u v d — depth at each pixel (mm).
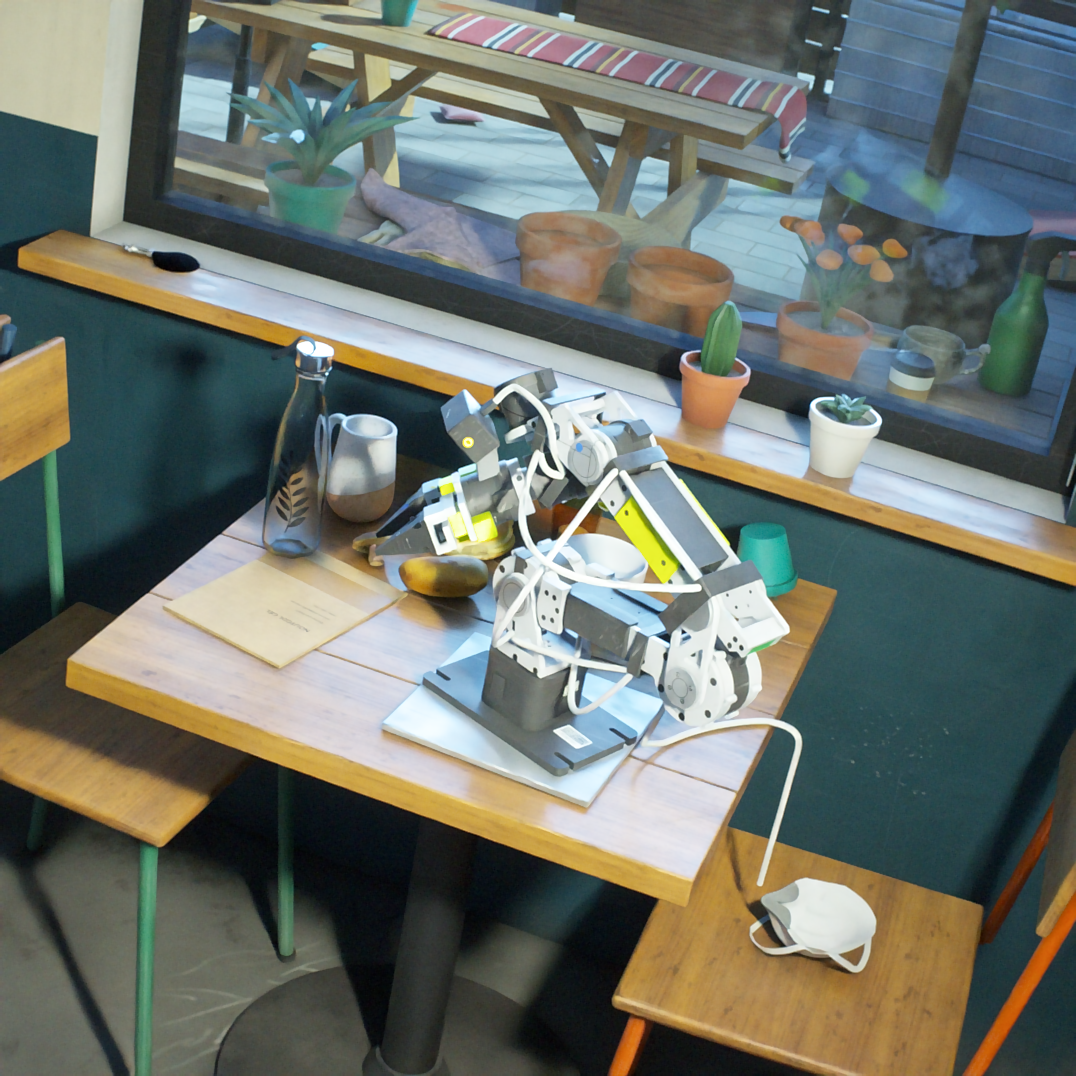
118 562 2959
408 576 2283
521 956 2915
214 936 2836
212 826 3070
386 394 2687
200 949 2805
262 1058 2590
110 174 2749
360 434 2438
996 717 2563
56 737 2420
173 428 2829
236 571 2269
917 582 2528
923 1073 2125
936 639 2550
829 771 2681
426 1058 2544
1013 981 2712
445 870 2392
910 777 2642
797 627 2385
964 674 2555
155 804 2334
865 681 2609
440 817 1965
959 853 2662
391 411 2695
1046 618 2485
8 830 2969
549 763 1997
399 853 2993
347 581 2292
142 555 2938
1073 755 2214
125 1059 2578
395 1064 2547
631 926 2898
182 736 2470
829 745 2665
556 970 2899
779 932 2261
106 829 3016
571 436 1910
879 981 2260
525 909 2953
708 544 1876
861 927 2279
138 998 2409
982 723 2574
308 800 3013
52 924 2795
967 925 2385
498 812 1940
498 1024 2730
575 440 1902
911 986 2261
